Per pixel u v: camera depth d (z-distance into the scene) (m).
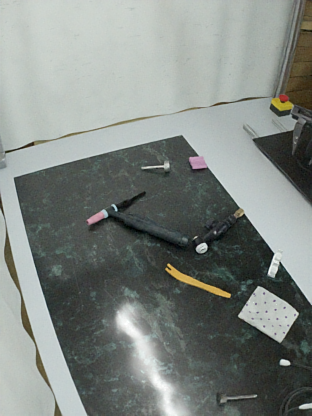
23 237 0.975
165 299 0.877
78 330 0.805
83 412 0.673
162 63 1.241
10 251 1.811
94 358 0.762
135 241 0.990
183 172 1.188
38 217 1.026
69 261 0.933
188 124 1.377
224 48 1.308
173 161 1.222
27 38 0.968
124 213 1.056
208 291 0.898
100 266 0.929
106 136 1.299
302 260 0.976
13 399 0.406
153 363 0.764
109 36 1.089
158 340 0.803
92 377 0.730
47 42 1.009
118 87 1.254
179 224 1.040
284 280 0.928
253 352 0.789
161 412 0.685
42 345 0.771
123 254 0.959
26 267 0.911
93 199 1.086
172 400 0.706
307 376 0.742
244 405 0.699
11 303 0.738
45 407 0.595
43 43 1.003
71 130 1.296
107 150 1.245
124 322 0.828
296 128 0.826
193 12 1.138
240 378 0.744
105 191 1.111
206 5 1.132
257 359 0.777
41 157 1.205
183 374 0.749
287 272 0.945
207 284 0.911
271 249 0.996
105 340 0.794
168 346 0.794
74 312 0.836
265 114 1.472
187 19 1.149
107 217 1.042
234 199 1.121
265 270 0.947
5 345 0.448
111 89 1.243
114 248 0.970
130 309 0.853
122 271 0.924
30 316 0.818
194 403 0.702
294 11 1.247
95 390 0.710
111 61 1.163
